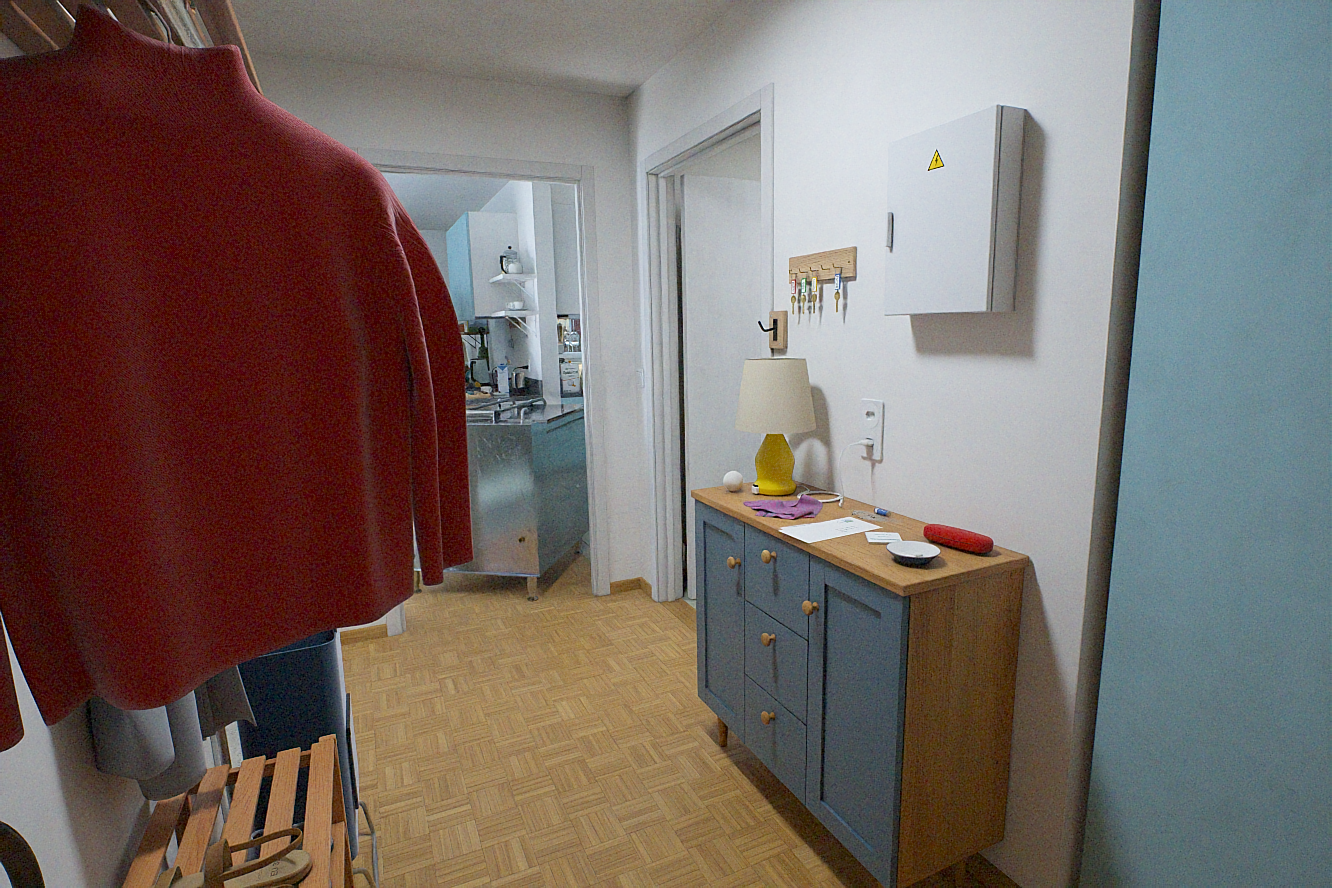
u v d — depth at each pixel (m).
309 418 0.856
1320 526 1.002
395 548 0.978
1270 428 1.048
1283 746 1.068
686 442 3.228
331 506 0.883
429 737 2.254
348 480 0.885
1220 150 1.073
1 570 0.635
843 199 1.855
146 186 0.695
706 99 2.475
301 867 1.060
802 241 2.037
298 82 2.581
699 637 2.136
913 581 1.295
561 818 1.862
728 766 2.070
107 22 0.676
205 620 0.770
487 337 6.112
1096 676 1.380
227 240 0.760
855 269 1.831
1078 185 1.260
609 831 1.809
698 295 3.118
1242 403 1.079
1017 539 1.452
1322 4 0.942
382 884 1.645
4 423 0.636
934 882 1.615
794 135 2.024
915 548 1.445
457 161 2.850
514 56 2.631
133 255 0.691
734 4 2.247
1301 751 1.046
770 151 2.121
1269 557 1.064
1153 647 1.240
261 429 0.806
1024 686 1.469
